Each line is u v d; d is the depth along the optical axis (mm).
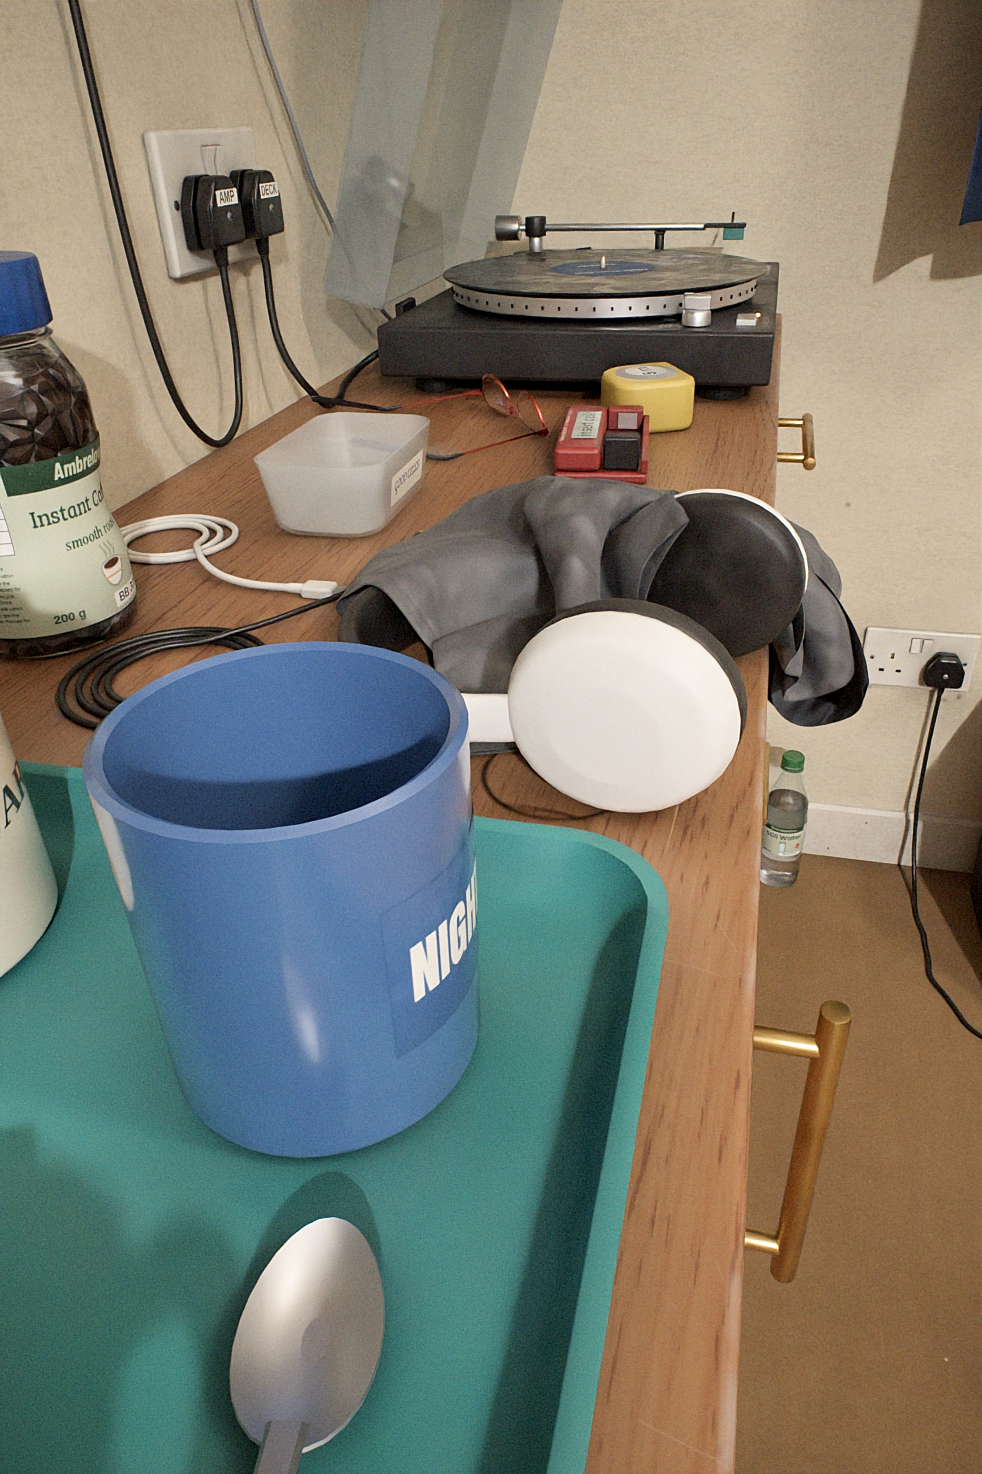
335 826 188
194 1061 226
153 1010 280
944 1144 1129
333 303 960
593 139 1161
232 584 544
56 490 443
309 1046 214
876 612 1366
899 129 1087
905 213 1124
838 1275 1006
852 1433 886
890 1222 1052
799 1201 427
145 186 660
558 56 1128
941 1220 1052
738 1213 227
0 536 442
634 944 279
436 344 863
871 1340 952
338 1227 214
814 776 1518
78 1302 211
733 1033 270
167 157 664
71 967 295
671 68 1108
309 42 862
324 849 189
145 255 667
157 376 693
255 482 696
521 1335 201
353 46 948
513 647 441
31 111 555
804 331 1210
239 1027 211
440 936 220
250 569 561
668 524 414
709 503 415
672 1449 187
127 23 626
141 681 452
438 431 794
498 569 472
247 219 742
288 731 262
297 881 191
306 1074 218
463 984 238
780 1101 1185
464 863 223
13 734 416
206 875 189
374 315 1062
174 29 674
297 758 266
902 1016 1289
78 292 606
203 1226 224
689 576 431
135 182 649
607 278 890
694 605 437
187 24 688
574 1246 208
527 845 312
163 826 188
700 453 723
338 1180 233
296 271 879
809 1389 918
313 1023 211
